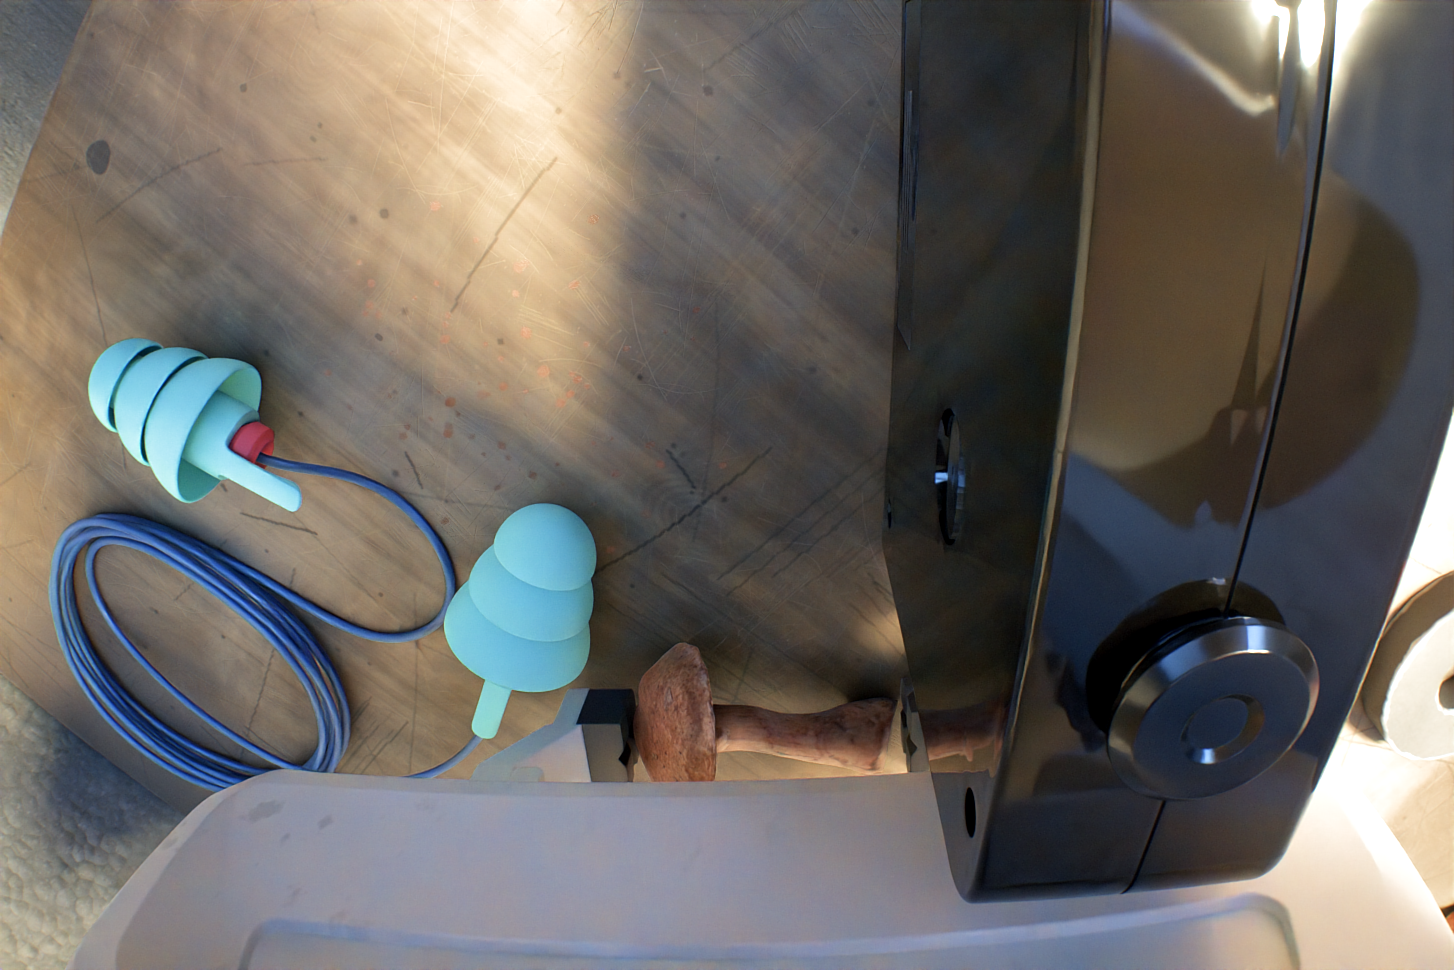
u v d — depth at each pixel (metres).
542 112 0.144
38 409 0.173
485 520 0.179
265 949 0.103
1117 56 0.054
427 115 0.145
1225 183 0.057
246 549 0.186
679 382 0.164
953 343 0.104
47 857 0.191
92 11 0.136
